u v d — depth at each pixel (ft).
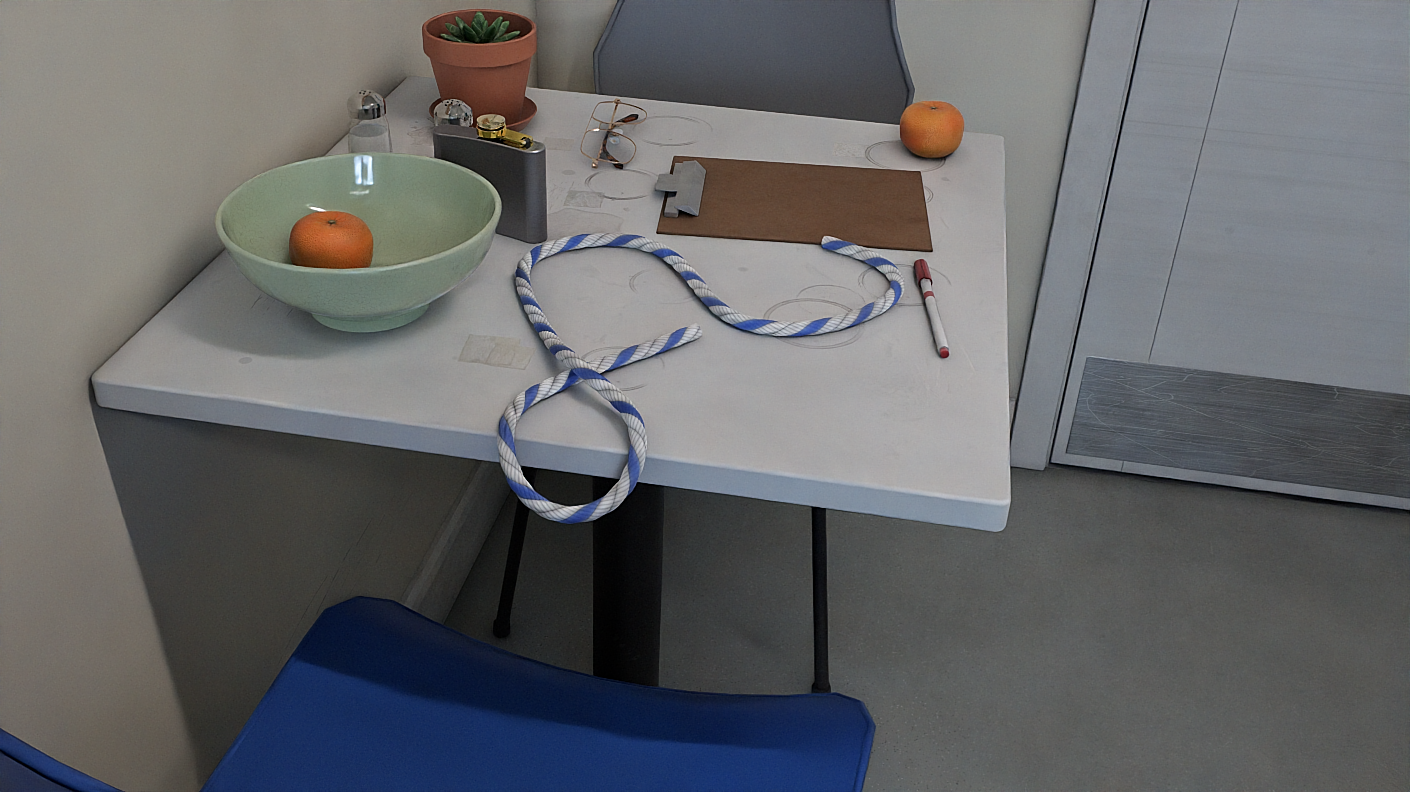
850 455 3.025
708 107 4.762
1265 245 6.397
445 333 3.405
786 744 3.496
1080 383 6.947
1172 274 6.554
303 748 3.432
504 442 2.998
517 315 3.494
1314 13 5.830
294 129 4.093
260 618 4.295
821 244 3.891
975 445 3.075
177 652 3.792
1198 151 6.225
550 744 3.535
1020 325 6.831
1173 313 6.657
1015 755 5.530
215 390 3.152
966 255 3.871
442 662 3.734
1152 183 6.340
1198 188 6.314
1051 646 6.076
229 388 3.161
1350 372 6.650
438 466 5.862
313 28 4.133
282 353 3.298
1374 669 6.028
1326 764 5.552
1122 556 6.626
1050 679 5.902
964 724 5.663
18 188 2.860
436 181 3.642
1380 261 6.338
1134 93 6.141
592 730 3.577
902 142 4.557
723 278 3.703
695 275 3.625
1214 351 6.722
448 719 3.575
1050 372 6.886
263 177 3.512
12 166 2.832
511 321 3.467
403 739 3.505
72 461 3.178
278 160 4.015
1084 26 6.022
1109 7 5.917
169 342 3.322
